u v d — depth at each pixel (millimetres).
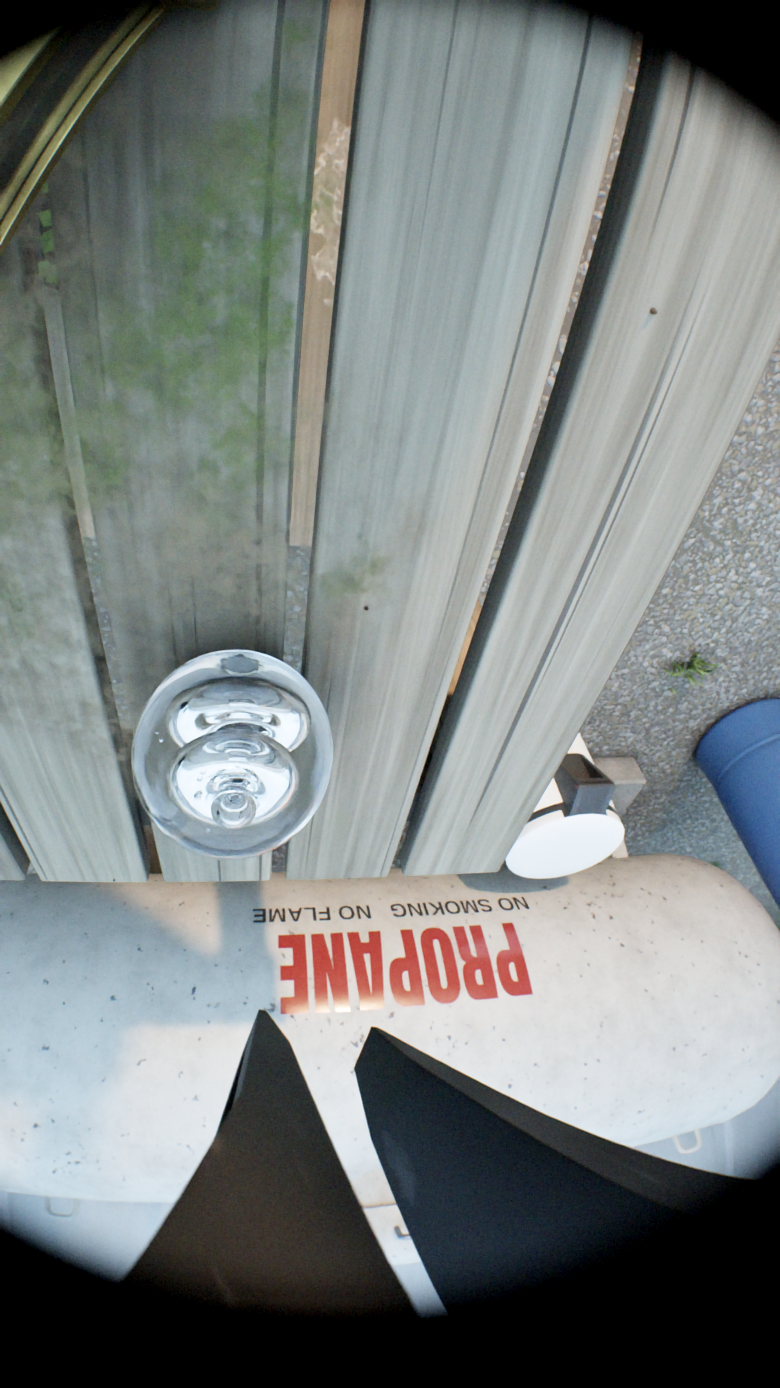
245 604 291
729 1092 1196
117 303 198
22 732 338
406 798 418
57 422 237
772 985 1249
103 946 1174
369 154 175
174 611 290
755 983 1248
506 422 241
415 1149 87
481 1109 80
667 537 286
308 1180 50
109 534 258
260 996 1138
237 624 299
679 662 1509
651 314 215
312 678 329
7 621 284
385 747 377
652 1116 1168
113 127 162
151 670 314
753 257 200
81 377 213
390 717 358
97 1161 995
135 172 171
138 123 162
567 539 282
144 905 1289
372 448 243
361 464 247
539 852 1211
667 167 180
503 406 236
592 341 221
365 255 195
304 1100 69
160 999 1109
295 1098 69
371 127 169
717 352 226
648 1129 1185
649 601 314
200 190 177
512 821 453
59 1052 1027
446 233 192
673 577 1315
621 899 1398
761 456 1122
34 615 283
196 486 247
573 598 307
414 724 364
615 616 319
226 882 1416
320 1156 56
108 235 183
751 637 1474
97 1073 1021
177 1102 1026
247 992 1140
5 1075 993
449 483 257
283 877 1465
